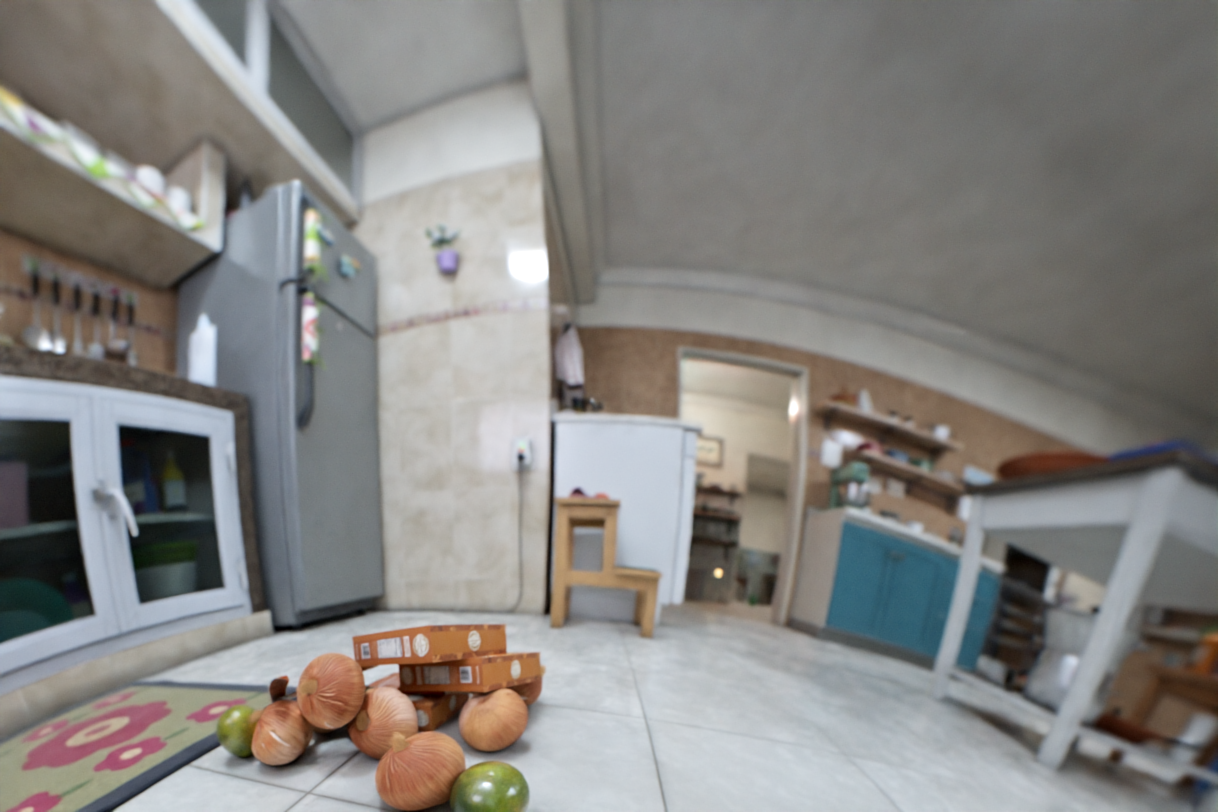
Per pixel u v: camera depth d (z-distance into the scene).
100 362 0.475
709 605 3.656
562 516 1.118
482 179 0.630
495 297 0.969
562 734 0.493
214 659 1.018
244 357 0.856
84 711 0.664
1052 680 0.431
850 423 1.470
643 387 1.948
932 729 0.588
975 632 1.373
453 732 0.499
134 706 0.658
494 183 0.634
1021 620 1.373
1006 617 1.429
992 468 1.037
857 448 1.492
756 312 1.311
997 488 0.440
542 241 0.771
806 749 0.464
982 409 0.874
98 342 0.638
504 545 1.528
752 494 6.316
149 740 0.501
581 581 1.203
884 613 1.672
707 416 3.269
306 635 1.266
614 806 0.350
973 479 1.162
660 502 1.289
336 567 1.371
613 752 0.448
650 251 1.192
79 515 0.606
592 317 1.753
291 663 0.887
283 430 0.976
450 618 1.509
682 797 0.361
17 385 0.341
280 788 0.384
